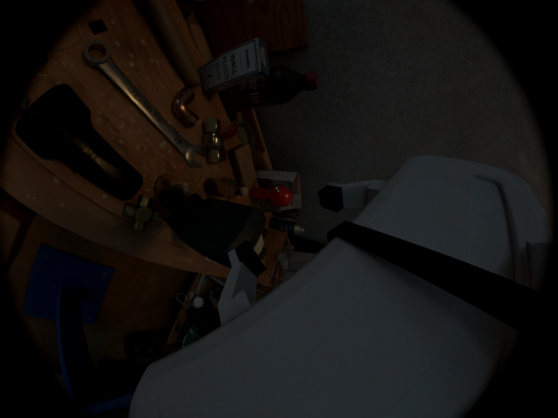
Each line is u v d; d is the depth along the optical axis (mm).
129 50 63
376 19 90
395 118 233
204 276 1023
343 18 111
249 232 168
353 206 89
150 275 774
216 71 150
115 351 429
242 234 161
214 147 221
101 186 89
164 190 177
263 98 219
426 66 112
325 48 175
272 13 124
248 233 167
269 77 184
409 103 189
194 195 226
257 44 111
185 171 204
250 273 68
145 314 715
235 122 336
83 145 60
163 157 163
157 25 61
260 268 72
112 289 513
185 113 156
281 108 335
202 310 965
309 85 186
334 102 270
